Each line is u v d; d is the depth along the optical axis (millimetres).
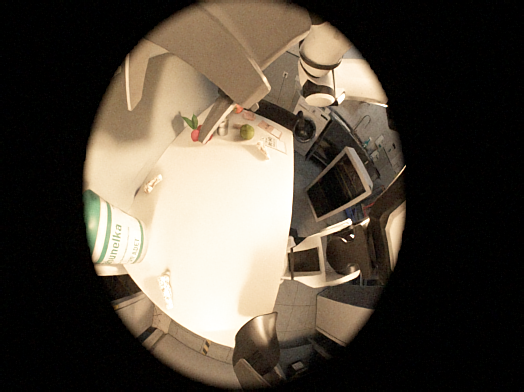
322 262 220
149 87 127
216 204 240
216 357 386
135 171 181
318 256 257
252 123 415
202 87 323
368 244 112
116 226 79
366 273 92
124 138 119
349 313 301
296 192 1337
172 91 204
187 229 202
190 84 256
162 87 164
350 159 607
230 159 304
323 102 151
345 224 212
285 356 365
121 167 131
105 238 51
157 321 410
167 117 235
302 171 1549
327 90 117
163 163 258
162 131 239
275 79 1286
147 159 215
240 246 210
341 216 1340
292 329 593
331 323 415
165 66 133
